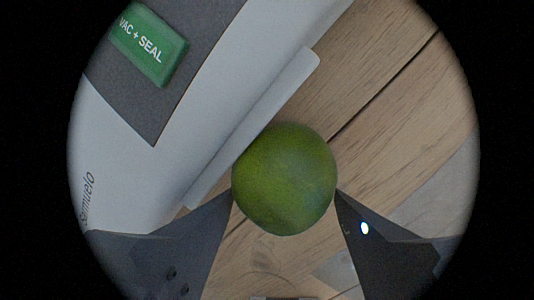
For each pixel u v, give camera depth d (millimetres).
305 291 208
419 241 53
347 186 158
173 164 83
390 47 121
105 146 87
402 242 57
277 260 198
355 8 117
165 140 80
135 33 62
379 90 132
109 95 76
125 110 77
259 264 205
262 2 57
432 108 127
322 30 102
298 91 141
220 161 102
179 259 68
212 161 103
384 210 159
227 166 103
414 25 112
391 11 113
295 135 100
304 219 93
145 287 51
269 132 105
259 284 216
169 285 62
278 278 207
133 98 75
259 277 212
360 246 86
